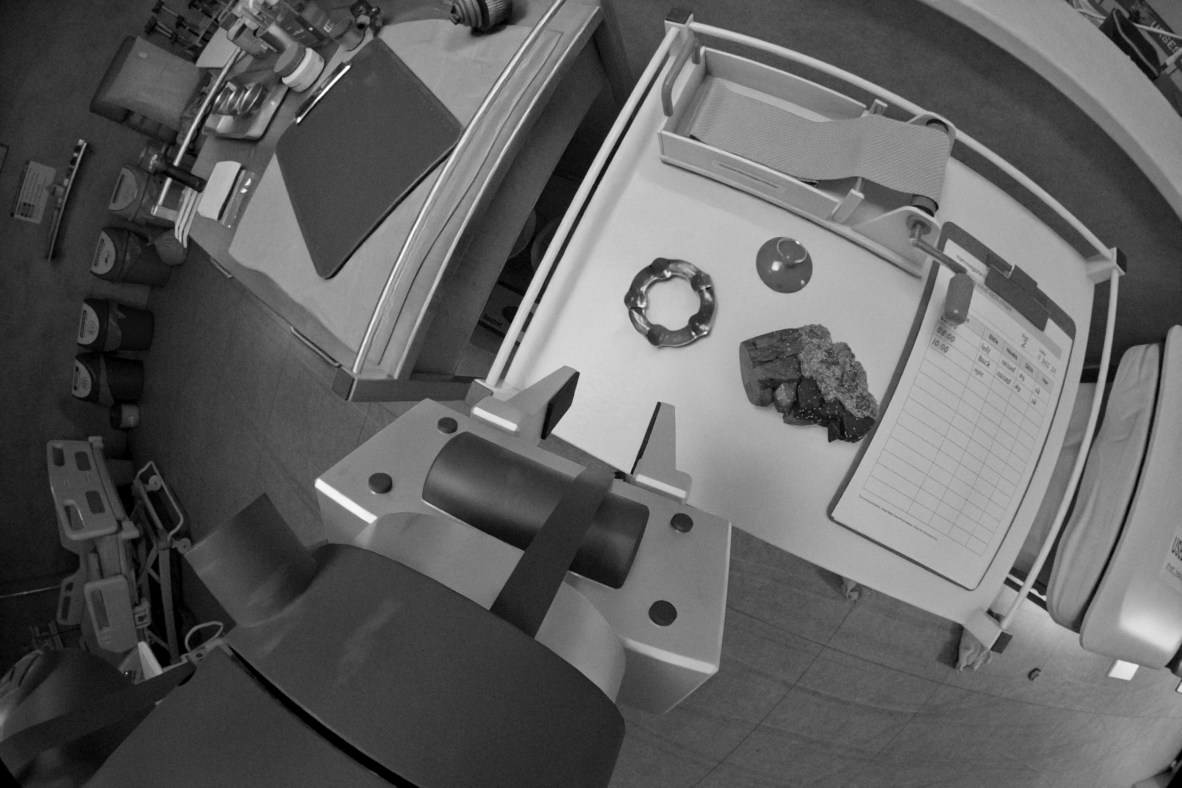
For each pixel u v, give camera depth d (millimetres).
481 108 315
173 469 1910
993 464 286
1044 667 733
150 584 2141
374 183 389
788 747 1004
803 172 326
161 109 1211
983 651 823
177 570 1924
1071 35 132
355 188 396
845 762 935
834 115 324
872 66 341
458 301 453
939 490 301
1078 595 232
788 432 346
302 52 411
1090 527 258
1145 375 222
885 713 929
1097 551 230
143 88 1050
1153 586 143
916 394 314
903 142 257
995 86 241
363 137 403
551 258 355
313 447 1517
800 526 337
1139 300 259
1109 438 271
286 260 427
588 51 421
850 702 973
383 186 385
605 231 396
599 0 342
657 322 380
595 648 63
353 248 388
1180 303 176
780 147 337
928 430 308
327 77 432
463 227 367
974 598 280
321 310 402
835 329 341
